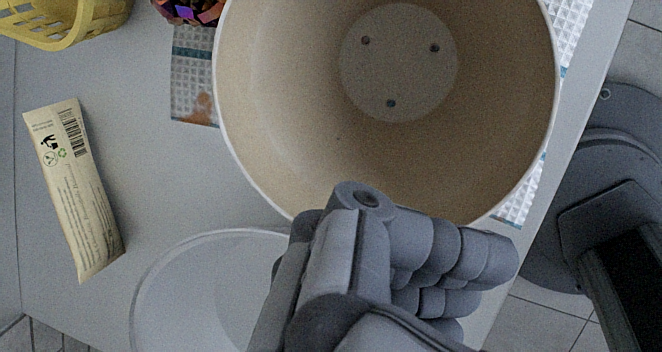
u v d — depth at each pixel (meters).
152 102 0.431
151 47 0.413
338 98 0.373
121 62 0.425
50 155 0.414
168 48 0.410
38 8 0.412
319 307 0.070
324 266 0.080
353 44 0.364
